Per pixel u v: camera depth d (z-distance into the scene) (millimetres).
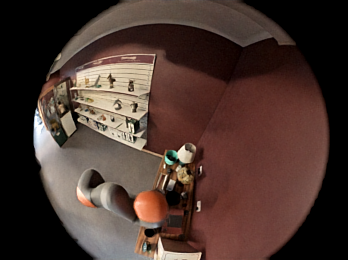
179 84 1044
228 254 125
